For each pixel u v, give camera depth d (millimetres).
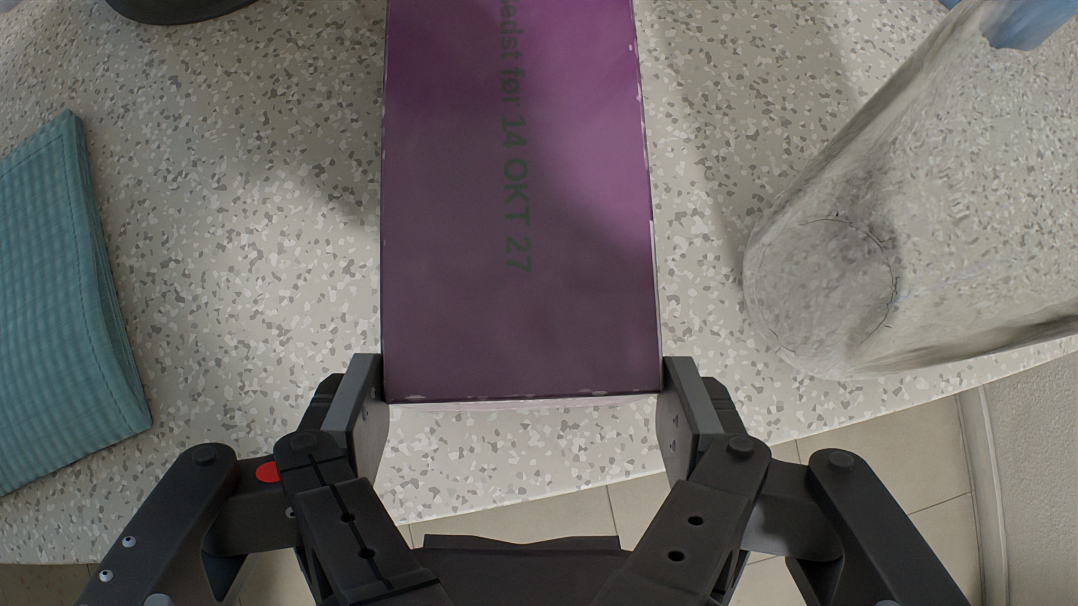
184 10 267
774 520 134
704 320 253
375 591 92
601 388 171
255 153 262
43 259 240
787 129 265
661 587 94
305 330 251
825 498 125
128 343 248
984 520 1093
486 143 180
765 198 260
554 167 179
